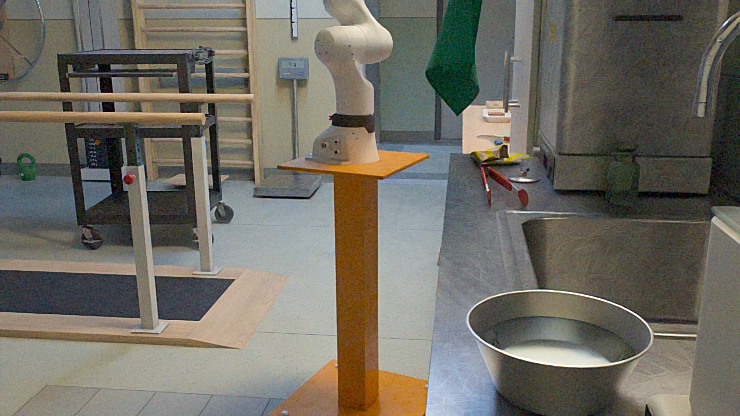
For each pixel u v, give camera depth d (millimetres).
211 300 3096
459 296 873
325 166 2017
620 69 1307
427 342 2773
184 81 3626
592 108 1332
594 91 1323
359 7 1993
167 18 5295
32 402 2352
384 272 3534
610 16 1285
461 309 834
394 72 7127
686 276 1201
